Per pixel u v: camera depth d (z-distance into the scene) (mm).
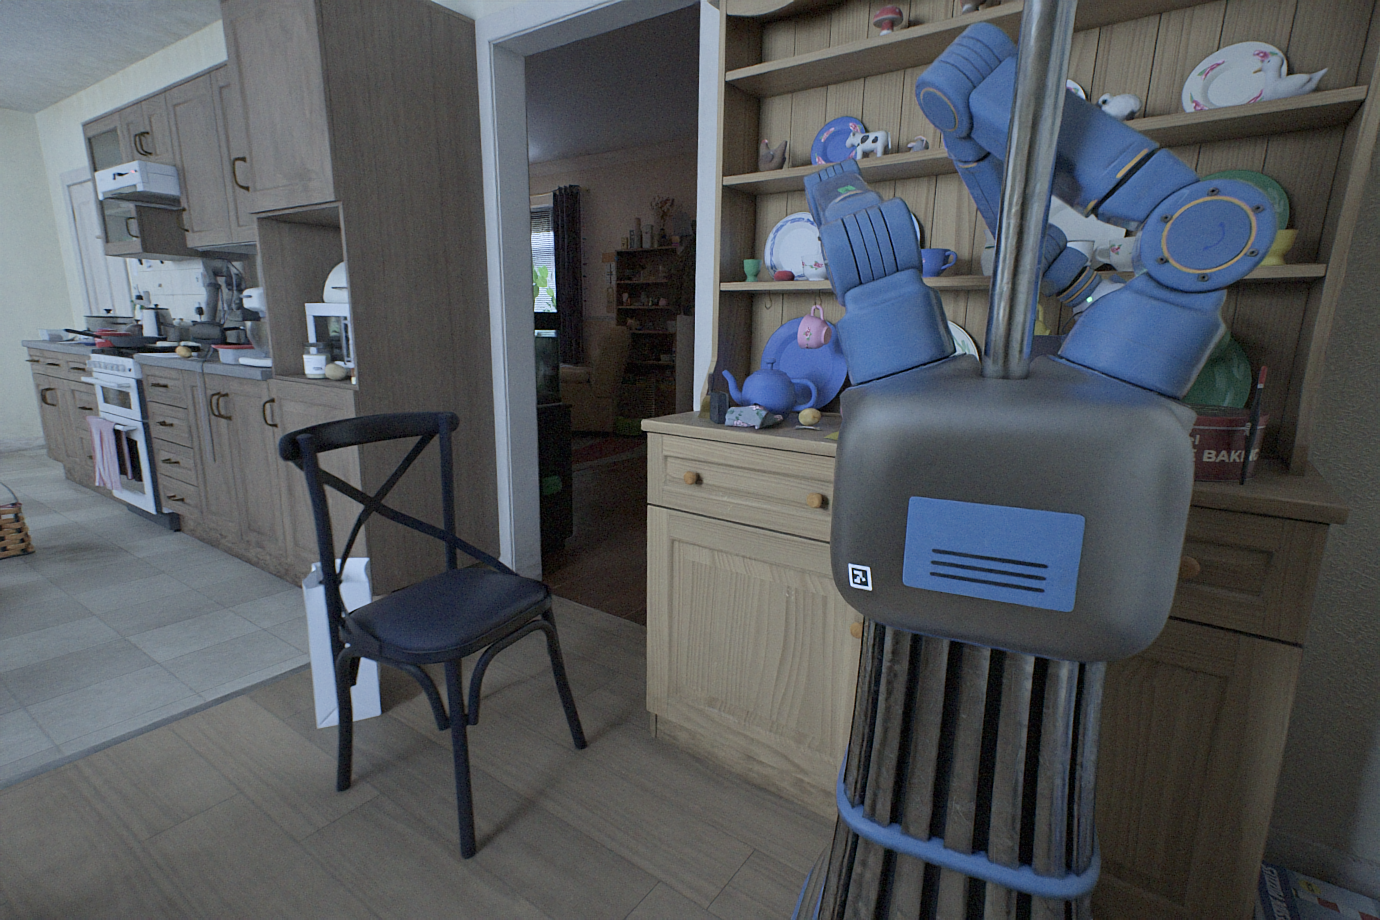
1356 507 1299
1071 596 681
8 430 5451
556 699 2037
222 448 2927
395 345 2331
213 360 2978
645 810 1586
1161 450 647
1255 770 1066
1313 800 1407
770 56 1790
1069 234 1449
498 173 2505
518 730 1883
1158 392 748
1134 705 1147
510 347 2650
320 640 1847
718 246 1769
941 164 1489
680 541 1674
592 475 4971
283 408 2546
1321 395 1301
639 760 1763
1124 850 1193
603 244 7354
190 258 4060
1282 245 1172
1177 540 668
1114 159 753
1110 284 1023
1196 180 720
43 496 4192
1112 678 1160
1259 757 1061
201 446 3065
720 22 1670
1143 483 648
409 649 1427
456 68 2385
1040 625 702
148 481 3425
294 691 2069
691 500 1627
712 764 1752
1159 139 1290
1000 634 726
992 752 801
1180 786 1130
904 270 847
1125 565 664
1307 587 995
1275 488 1049
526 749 1802
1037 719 770
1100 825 1209
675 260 6194
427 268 2390
